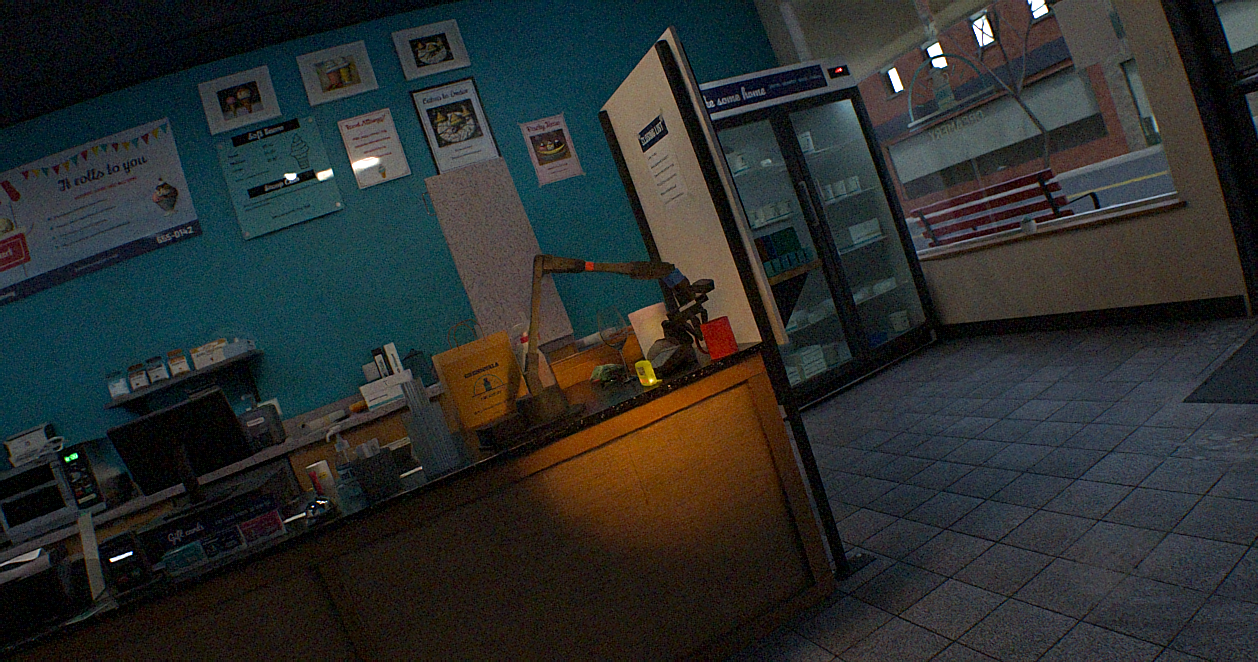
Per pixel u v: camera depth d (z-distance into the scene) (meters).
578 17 4.316
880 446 2.851
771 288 1.909
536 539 1.596
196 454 1.748
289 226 3.655
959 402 2.990
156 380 3.197
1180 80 2.412
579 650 1.612
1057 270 3.328
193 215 3.475
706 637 1.726
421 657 1.486
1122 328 3.024
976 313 3.961
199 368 3.362
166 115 3.446
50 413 3.156
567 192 4.217
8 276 3.106
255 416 3.124
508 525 1.576
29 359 3.133
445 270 3.938
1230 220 2.411
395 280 3.838
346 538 1.434
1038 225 3.472
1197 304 2.663
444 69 3.974
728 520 1.767
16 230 3.130
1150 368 2.421
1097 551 1.500
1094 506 1.697
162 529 1.565
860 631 1.614
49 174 3.206
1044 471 2.020
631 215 4.350
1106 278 3.072
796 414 1.897
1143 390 2.260
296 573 1.409
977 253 3.799
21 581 1.248
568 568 1.617
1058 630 1.300
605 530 1.654
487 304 3.371
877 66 4.073
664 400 1.706
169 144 3.443
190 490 1.680
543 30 4.229
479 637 1.534
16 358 3.108
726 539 1.762
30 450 2.849
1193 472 1.617
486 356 2.121
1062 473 1.955
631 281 4.322
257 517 1.430
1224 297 2.535
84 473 2.764
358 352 3.745
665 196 2.196
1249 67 2.250
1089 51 2.862
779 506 1.822
